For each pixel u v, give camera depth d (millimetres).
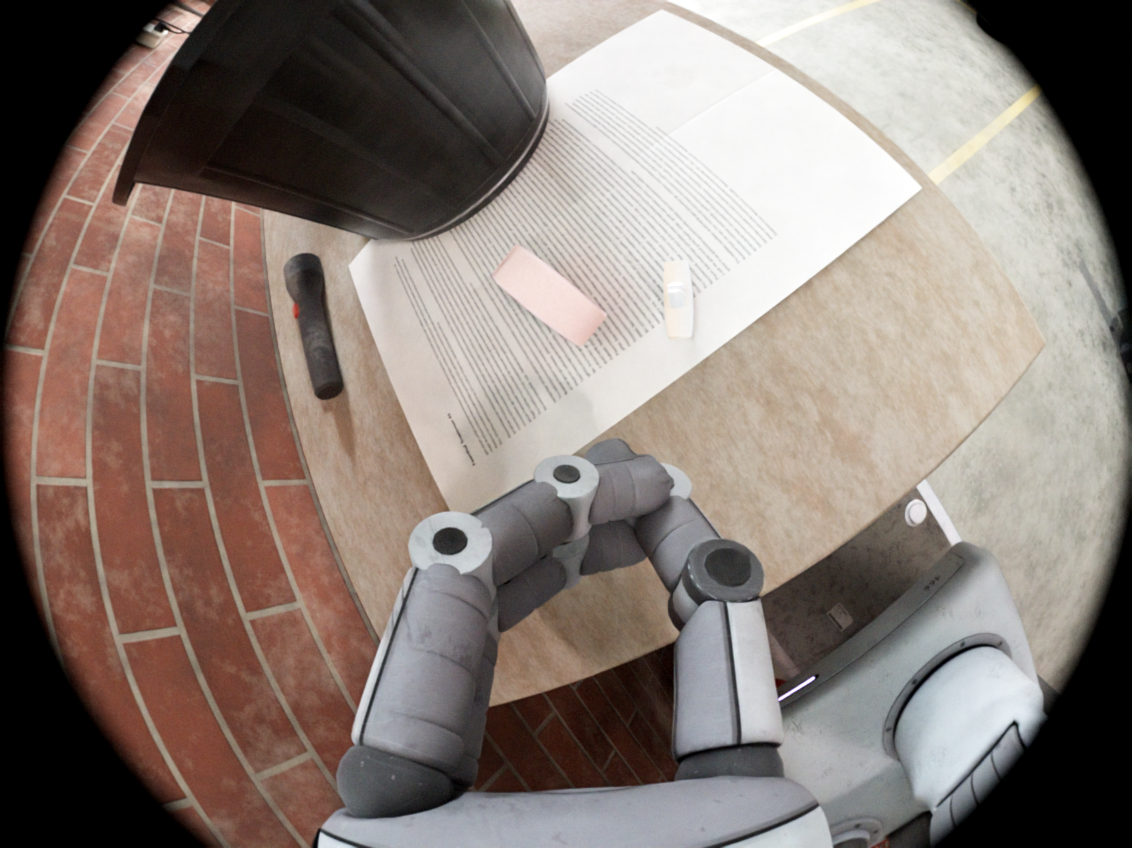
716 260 243
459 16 155
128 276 256
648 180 264
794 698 272
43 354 133
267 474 346
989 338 165
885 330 199
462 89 198
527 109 255
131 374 236
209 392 323
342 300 384
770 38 919
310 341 353
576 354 274
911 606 247
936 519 533
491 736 357
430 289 331
